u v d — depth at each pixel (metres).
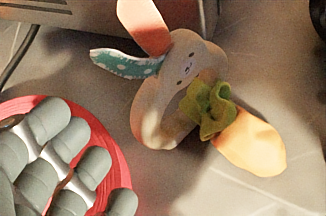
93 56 0.158
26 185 0.134
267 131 0.218
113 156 0.216
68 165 0.160
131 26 0.156
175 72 0.175
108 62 0.160
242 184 0.223
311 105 0.238
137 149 0.243
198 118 0.231
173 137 0.223
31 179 0.138
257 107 0.244
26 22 0.284
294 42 0.262
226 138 0.223
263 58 0.260
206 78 0.223
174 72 0.174
